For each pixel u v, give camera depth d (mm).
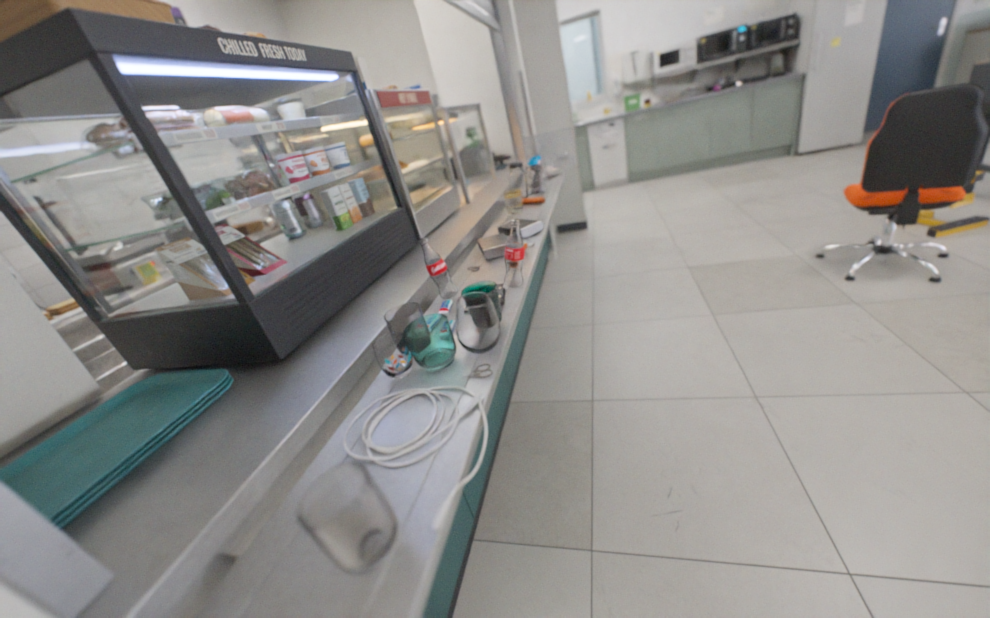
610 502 1289
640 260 2943
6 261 1763
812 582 980
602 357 1992
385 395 695
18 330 714
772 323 1925
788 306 2018
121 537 469
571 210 3849
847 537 1049
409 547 431
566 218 3899
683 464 1352
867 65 3994
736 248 2756
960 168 1685
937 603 894
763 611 951
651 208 4028
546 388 1875
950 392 1366
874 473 1181
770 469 1265
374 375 802
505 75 2732
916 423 1292
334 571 426
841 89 4131
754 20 4496
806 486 1192
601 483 1359
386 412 652
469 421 590
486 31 2632
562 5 4805
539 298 2758
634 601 1030
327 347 809
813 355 1671
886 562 982
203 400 673
